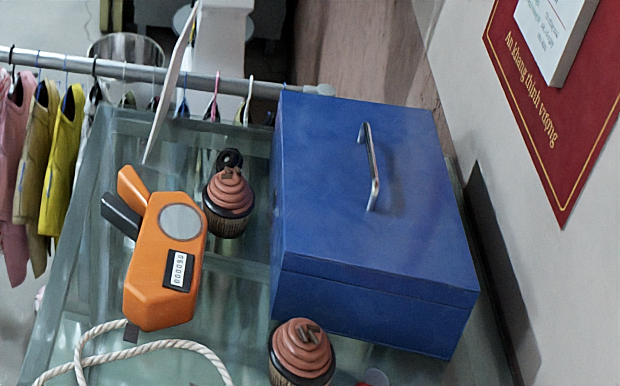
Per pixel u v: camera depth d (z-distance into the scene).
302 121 0.794
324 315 0.681
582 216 0.573
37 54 1.533
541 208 0.641
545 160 0.640
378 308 0.654
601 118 0.558
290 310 0.692
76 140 1.638
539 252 0.636
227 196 0.767
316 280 0.662
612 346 0.514
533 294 0.638
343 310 0.670
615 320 0.514
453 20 0.931
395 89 1.176
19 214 1.541
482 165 0.784
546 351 0.605
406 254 0.642
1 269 2.118
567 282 0.584
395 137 0.762
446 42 0.949
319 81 1.968
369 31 1.417
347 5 1.681
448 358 0.656
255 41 2.936
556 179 0.617
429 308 0.634
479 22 0.840
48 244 1.811
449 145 0.894
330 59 1.831
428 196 0.693
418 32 1.082
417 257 0.638
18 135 1.630
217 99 2.261
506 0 0.765
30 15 3.247
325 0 2.023
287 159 0.749
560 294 0.593
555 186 0.617
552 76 0.623
